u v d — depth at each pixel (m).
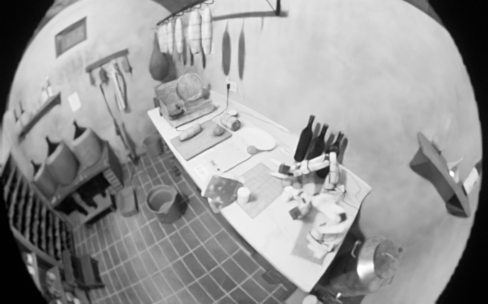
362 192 0.683
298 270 0.478
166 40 1.043
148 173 1.926
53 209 0.748
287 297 0.836
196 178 0.800
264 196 0.737
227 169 0.829
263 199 0.725
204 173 0.826
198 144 0.960
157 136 2.166
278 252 0.541
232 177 0.792
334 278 0.587
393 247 0.408
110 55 1.082
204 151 0.940
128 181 1.795
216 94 1.366
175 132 1.086
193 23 0.648
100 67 1.039
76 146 1.019
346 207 0.675
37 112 0.463
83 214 1.098
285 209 0.687
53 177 0.801
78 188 1.170
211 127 1.094
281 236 0.592
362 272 0.414
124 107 1.513
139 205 1.565
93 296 0.554
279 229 0.616
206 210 1.615
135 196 1.605
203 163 0.878
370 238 0.536
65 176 0.934
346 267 0.533
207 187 0.729
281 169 0.641
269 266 0.965
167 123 1.175
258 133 1.076
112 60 1.115
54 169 0.771
